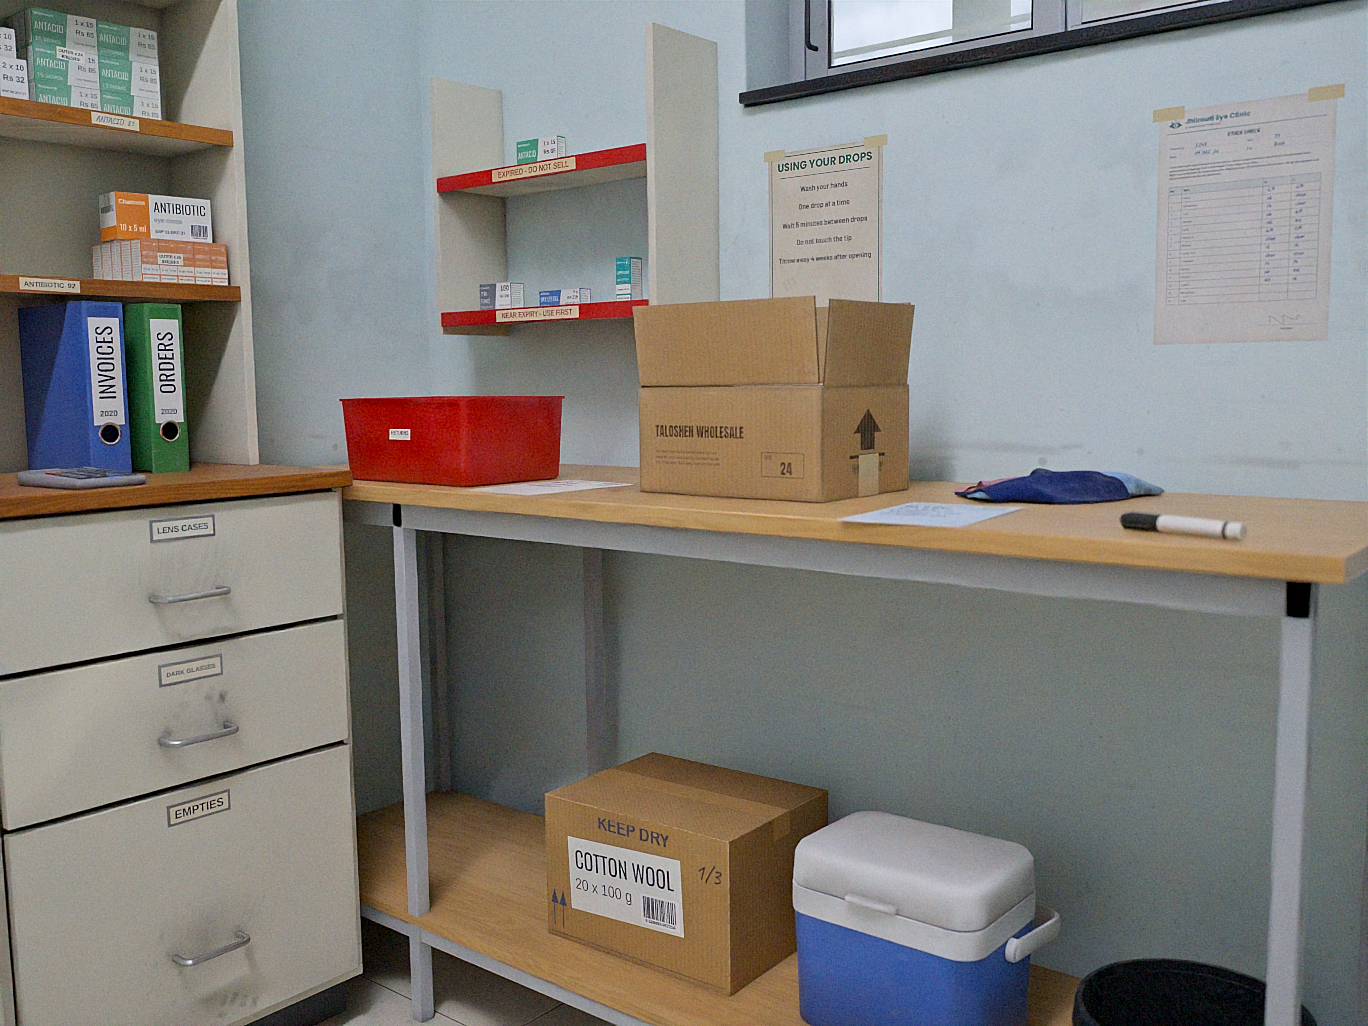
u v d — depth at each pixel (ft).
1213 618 5.370
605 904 6.009
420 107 8.290
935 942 4.881
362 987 6.951
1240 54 5.092
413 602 6.344
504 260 7.896
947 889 4.850
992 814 6.124
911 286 6.137
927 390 6.135
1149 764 5.606
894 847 5.254
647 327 5.527
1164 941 5.637
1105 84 5.449
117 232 6.215
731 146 6.741
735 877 5.578
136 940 5.516
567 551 7.818
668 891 5.758
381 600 8.287
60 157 6.423
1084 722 5.782
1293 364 5.076
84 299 6.500
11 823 5.073
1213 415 5.293
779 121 6.532
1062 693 5.837
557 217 7.606
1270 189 5.068
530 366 7.874
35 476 5.378
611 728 7.719
